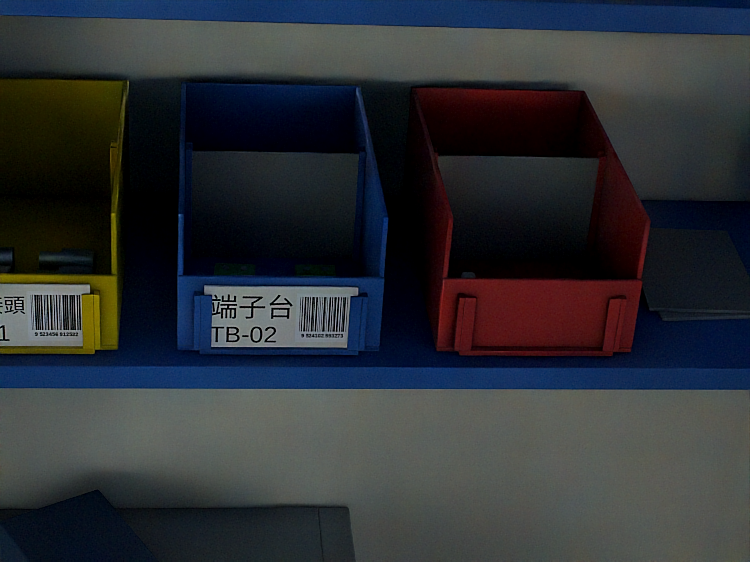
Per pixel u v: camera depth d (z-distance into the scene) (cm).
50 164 97.6
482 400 111.1
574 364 86.6
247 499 113.4
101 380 83.9
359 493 114.0
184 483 112.2
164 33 96.1
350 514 114.9
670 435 114.1
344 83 98.8
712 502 117.3
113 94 95.8
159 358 84.5
